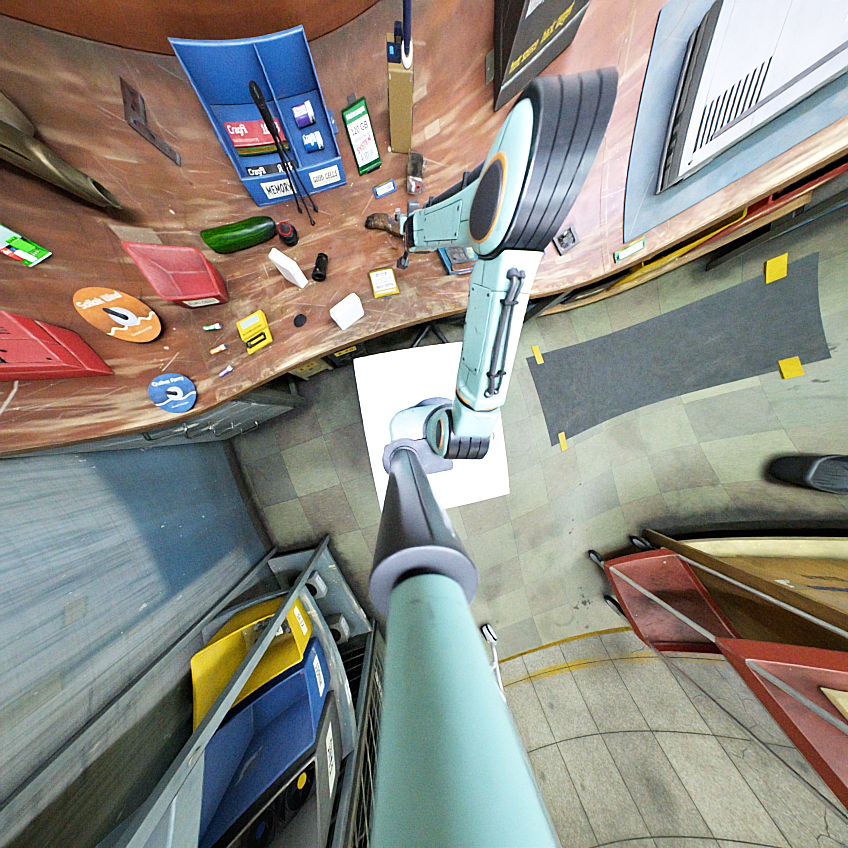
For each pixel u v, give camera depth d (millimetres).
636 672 1523
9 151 505
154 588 788
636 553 1344
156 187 569
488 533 1428
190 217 572
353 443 1367
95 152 566
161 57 565
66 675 691
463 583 97
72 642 695
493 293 197
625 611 1344
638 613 1344
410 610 68
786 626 1252
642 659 1521
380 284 595
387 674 55
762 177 631
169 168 569
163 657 769
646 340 1413
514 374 1387
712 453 1472
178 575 836
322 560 1262
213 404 597
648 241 628
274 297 590
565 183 147
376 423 663
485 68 588
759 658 998
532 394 1397
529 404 1399
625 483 1463
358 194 585
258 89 445
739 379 1448
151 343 582
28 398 582
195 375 590
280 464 1354
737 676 1534
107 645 726
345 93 577
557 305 1227
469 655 52
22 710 664
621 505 1470
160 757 805
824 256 1424
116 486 780
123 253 572
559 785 1525
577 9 571
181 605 831
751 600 1277
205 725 519
